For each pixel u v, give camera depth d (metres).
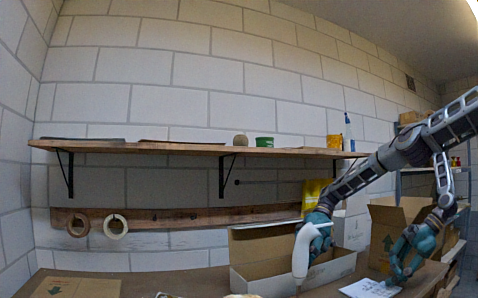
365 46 1.771
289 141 1.361
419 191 1.967
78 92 0.949
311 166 1.408
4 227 0.565
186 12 1.181
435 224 0.631
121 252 0.977
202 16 1.216
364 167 0.775
